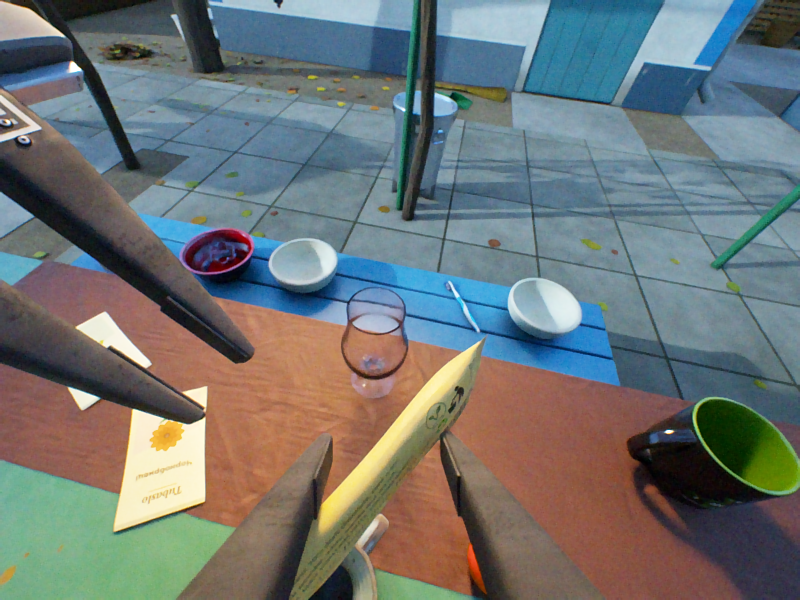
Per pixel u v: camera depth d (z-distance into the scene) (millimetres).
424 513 344
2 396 394
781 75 4547
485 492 103
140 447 364
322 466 125
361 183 2106
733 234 2000
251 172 2109
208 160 2170
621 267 1739
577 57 3135
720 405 355
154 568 303
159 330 466
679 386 1300
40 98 122
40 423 377
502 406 425
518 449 391
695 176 2457
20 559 302
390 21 3230
